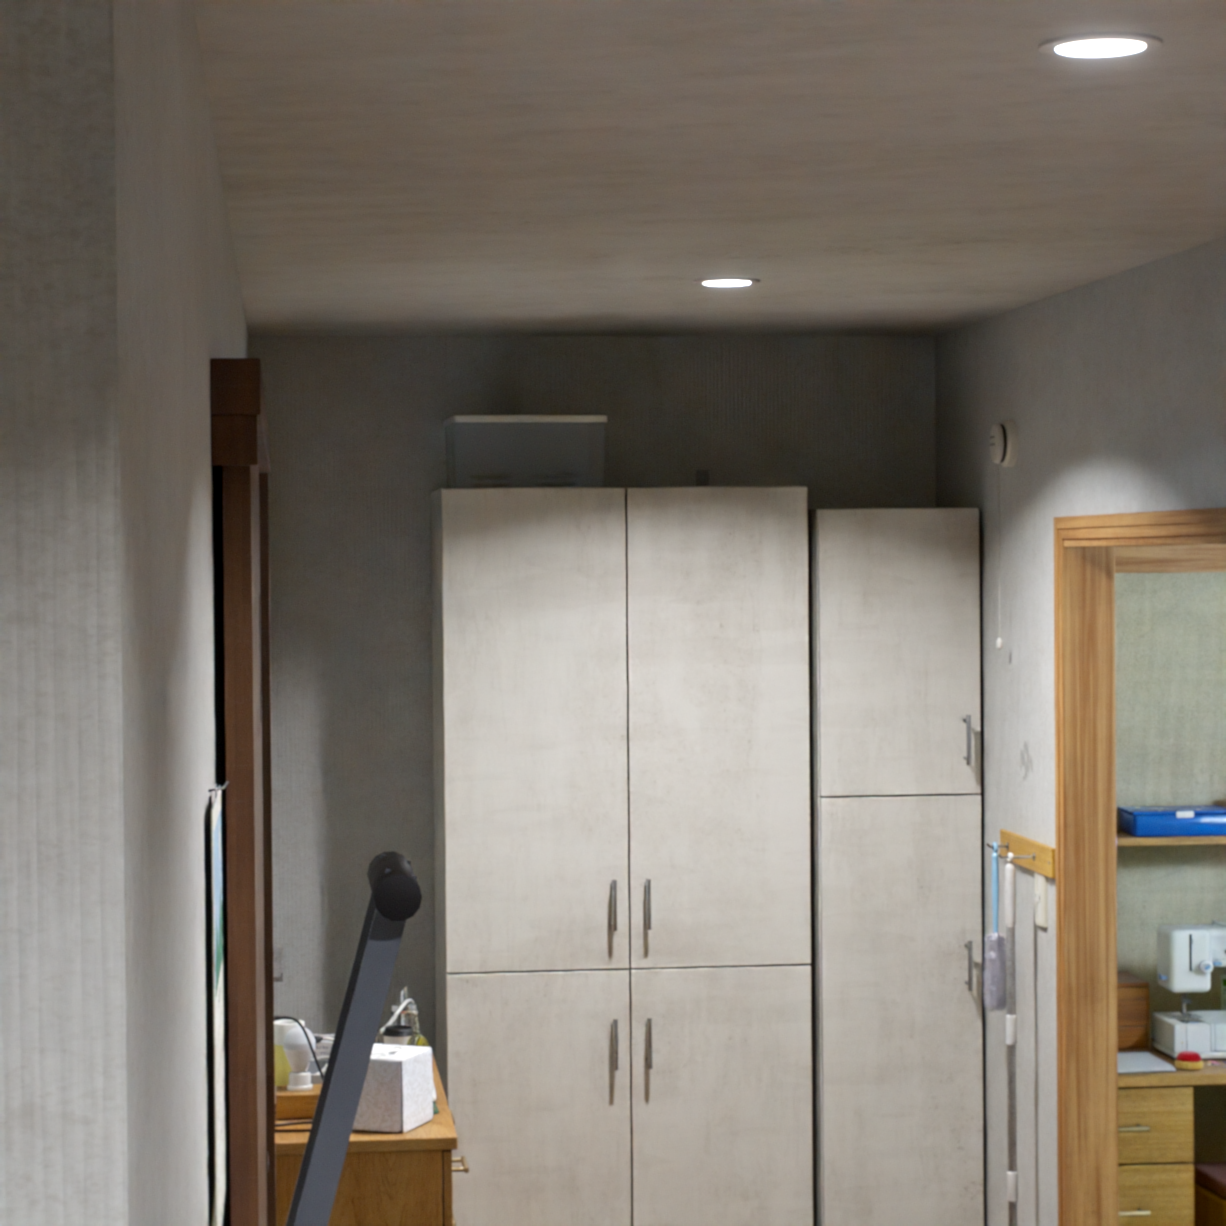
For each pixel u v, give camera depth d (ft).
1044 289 17.843
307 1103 17.207
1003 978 19.346
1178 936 20.815
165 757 5.950
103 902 4.411
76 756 4.402
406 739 21.183
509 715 19.755
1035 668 18.797
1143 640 21.827
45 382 4.385
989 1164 20.194
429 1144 16.656
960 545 20.103
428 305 18.581
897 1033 20.122
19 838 4.394
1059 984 18.215
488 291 17.643
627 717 21.320
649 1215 19.941
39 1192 4.409
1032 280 17.249
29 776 4.394
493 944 19.774
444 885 19.841
